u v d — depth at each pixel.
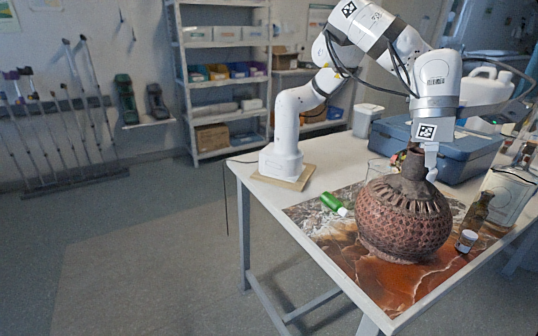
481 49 4.943
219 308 1.261
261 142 2.834
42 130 2.164
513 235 0.604
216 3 2.011
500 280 1.379
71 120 2.234
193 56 2.488
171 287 1.369
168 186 2.287
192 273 1.450
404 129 0.926
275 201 0.741
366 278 0.502
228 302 1.290
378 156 1.003
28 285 1.380
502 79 1.065
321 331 1.157
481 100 1.126
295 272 1.451
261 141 2.855
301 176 0.847
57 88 2.089
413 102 0.462
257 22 2.638
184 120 2.682
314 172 0.892
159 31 2.259
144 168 2.599
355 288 0.484
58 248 1.623
